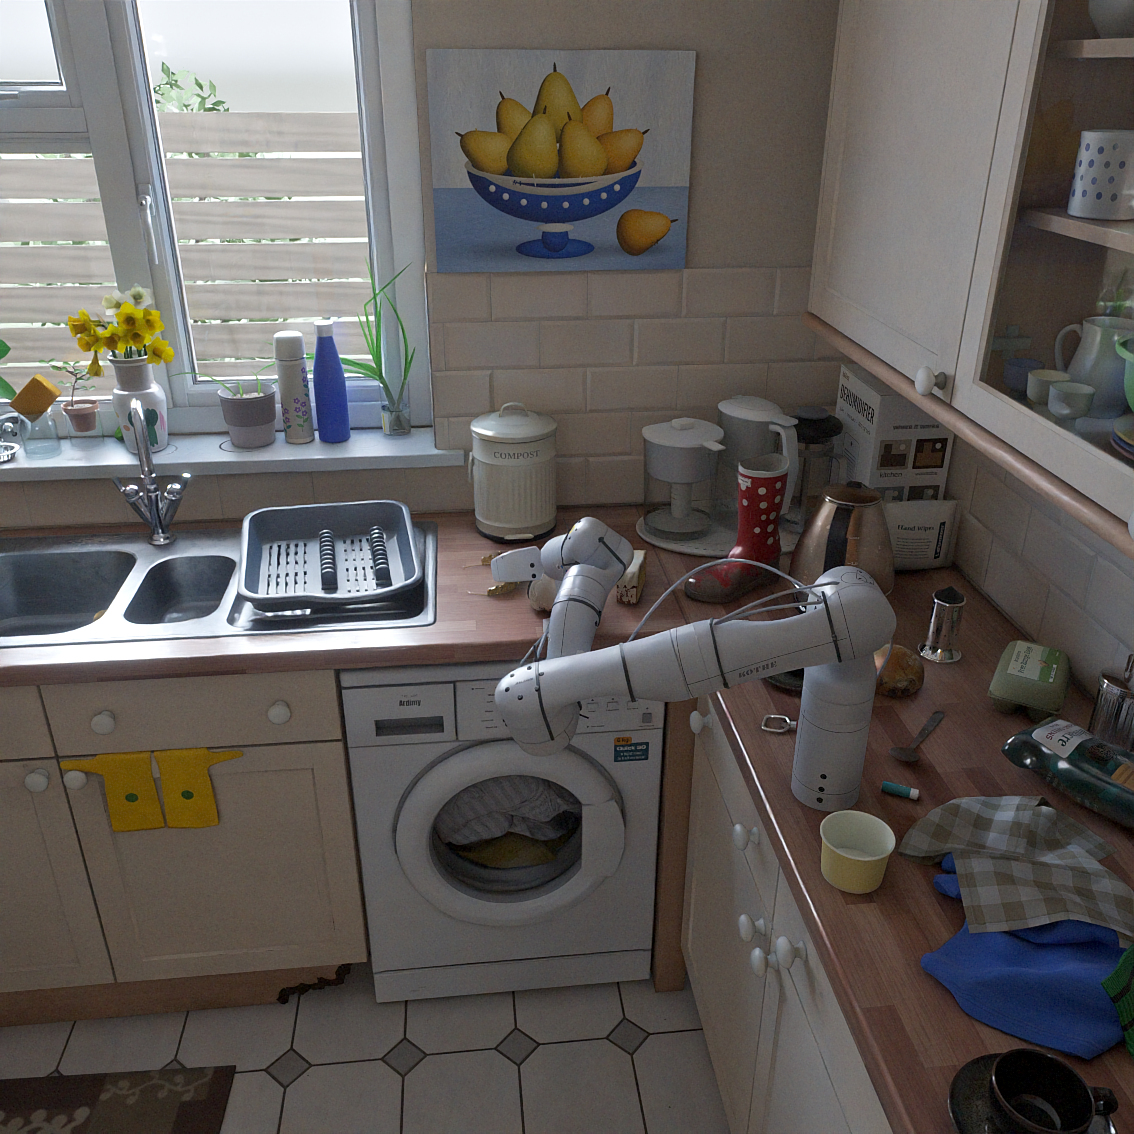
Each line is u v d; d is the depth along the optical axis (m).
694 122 2.021
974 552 1.993
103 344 2.055
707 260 2.142
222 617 1.862
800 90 2.018
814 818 1.374
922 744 1.526
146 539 2.167
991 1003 1.090
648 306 2.162
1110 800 1.330
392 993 2.176
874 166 1.638
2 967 2.019
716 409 2.282
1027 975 1.094
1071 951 1.146
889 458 2.045
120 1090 2.009
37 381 2.122
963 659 1.747
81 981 2.050
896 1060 1.039
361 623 1.845
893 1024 1.079
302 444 2.272
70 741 1.808
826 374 2.272
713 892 1.852
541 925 2.141
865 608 1.240
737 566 1.938
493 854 2.109
